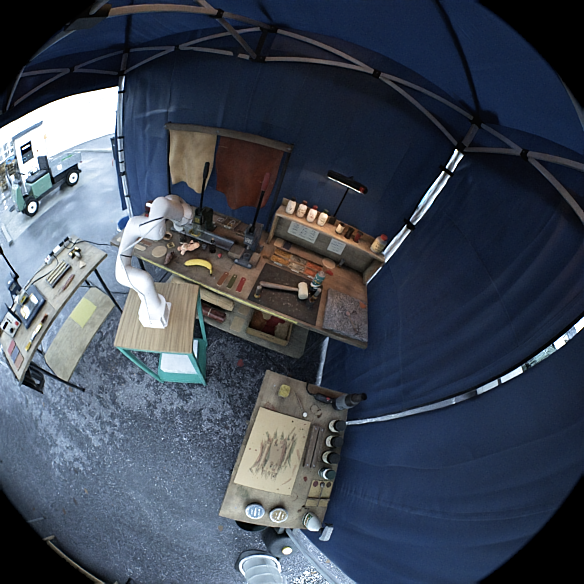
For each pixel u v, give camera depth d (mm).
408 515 286
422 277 883
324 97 713
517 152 262
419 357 729
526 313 282
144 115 850
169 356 1229
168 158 1069
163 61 516
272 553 511
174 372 1247
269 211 1369
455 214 720
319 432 809
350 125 805
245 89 732
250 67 616
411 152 797
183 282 1551
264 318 1625
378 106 671
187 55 509
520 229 333
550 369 150
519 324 302
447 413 440
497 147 395
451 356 553
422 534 179
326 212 1093
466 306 549
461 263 629
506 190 381
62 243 816
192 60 551
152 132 969
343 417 907
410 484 385
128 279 573
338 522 502
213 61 575
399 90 549
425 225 967
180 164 1099
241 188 1155
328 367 1666
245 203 1248
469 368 452
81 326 1059
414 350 774
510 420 210
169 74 610
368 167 959
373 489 507
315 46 480
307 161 1034
